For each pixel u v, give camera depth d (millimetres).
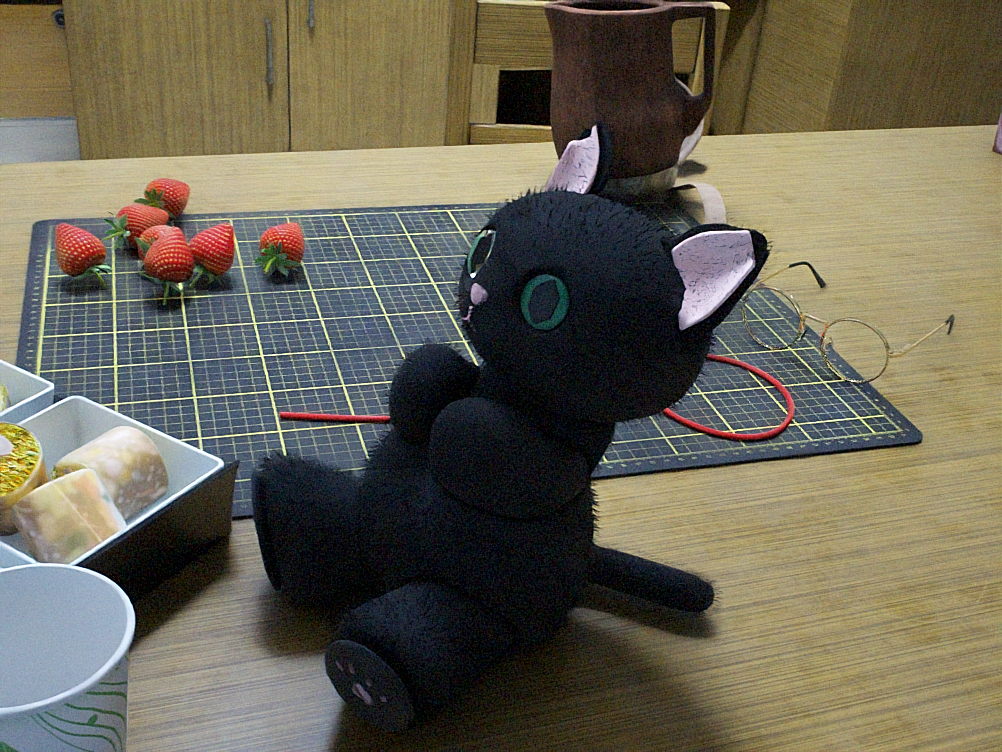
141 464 626
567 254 493
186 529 609
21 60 3907
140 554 582
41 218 999
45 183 1066
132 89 2532
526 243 509
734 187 1199
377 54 2669
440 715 549
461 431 507
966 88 2859
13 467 585
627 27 1033
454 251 1001
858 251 1078
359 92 2702
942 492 745
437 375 541
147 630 582
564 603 564
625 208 535
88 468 592
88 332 831
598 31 1037
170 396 767
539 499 516
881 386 859
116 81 2513
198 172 1119
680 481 732
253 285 916
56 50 4038
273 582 586
